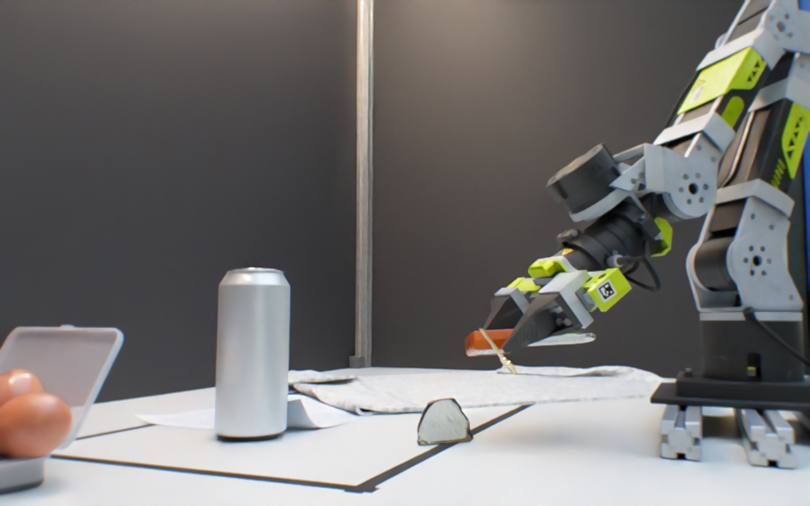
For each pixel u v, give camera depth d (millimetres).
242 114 1181
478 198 1474
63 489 436
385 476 466
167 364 1000
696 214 648
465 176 1490
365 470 485
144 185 969
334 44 1492
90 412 802
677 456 546
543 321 582
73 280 856
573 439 617
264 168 1235
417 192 1534
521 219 1432
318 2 1434
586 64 1403
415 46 1563
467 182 1487
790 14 702
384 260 1555
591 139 1387
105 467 500
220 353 610
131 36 956
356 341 1535
